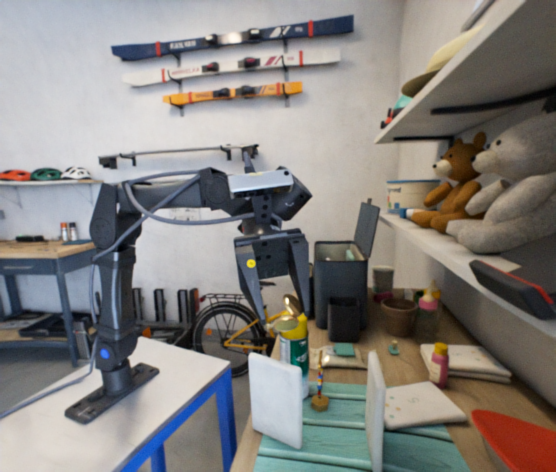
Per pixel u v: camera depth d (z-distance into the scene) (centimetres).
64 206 258.1
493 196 54.7
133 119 231.1
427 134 104.3
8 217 270.5
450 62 46.3
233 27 204.8
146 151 222.9
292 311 37.9
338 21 185.1
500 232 46.3
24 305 287.4
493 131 82.4
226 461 82.3
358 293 96.6
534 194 42.6
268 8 198.5
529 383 71.7
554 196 45.6
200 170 48.6
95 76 230.1
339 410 63.8
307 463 51.2
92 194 250.5
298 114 208.4
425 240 61.8
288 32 191.1
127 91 227.7
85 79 232.1
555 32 42.6
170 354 82.9
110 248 55.8
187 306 242.0
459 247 54.0
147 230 247.1
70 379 72.3
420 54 146.9
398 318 91.7
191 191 50.4
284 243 42.8
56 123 244.0
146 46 209.5
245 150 206.7
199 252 242.3
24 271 210.9
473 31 62.2
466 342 88.4
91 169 246.2
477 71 47.2
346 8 190.3
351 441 55.4
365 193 210.3
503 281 28.0
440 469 50.6
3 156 258.5
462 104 64.7
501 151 47.2
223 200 48.8
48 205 261.0
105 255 57.5
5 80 243.8
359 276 95.6
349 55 195.1
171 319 259.2
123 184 52.8
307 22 188.2
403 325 92.3
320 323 101.0
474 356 75.6
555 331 26.4
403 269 188.6
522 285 26.1
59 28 228.1
